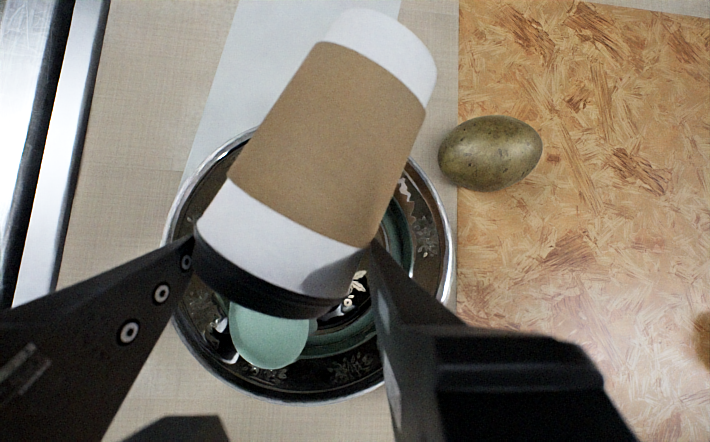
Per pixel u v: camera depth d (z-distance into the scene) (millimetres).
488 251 319
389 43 99
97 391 85
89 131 297
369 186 104
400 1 348
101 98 302
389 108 100
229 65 318
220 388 278
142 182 295
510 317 311
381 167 105
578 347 52
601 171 344
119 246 286
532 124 344
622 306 325
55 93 299
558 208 333
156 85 310
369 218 110
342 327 290
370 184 104
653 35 377
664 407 314
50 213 278
